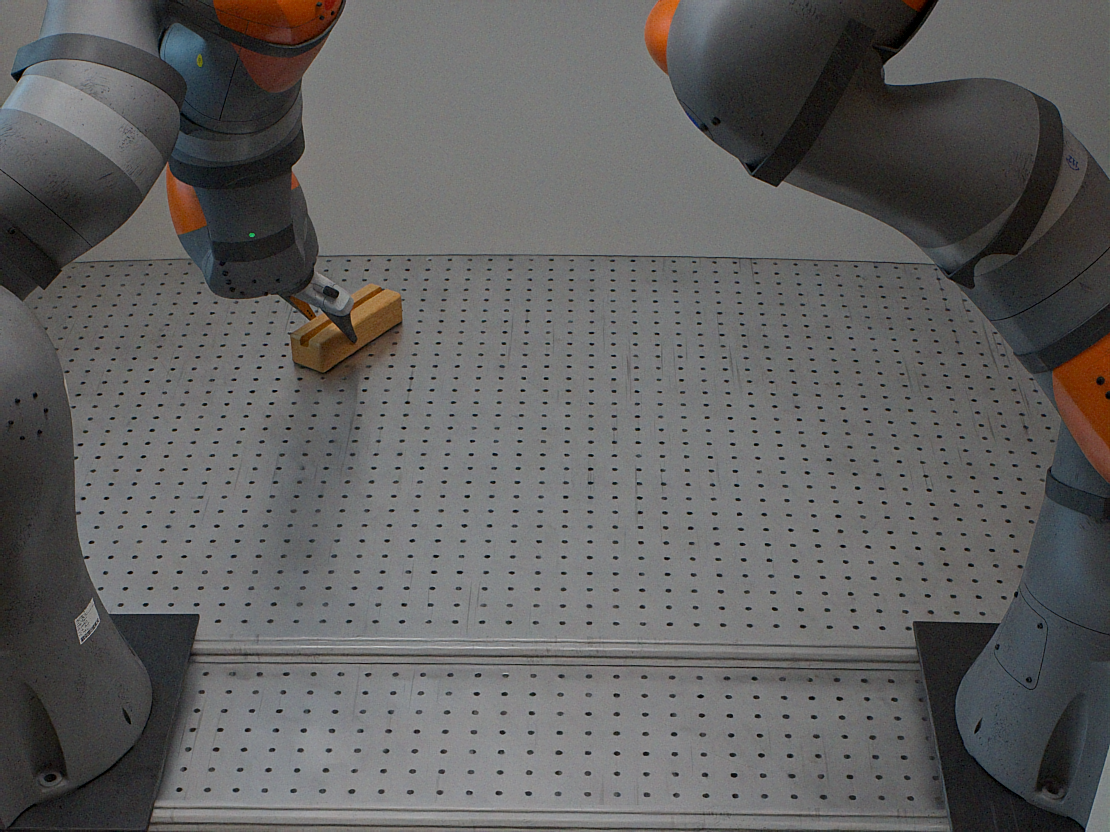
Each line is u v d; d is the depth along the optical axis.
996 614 1.761
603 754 1.625
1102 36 2.013
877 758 1.627
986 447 1.961
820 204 2.194
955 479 1.918
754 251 2.245
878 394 2.033
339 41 2.051
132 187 1.365
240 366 2.079
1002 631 1.552
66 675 1.516
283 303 2.179
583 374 2.059
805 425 1.987
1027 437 1.977
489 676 1.698
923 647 1.686
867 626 1.748
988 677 1.564
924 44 2.035
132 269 2.249
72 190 1.333
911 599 1.777
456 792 1.593
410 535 1.848
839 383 2.050
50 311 2.180
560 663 1.706
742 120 1.151
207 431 1.985
